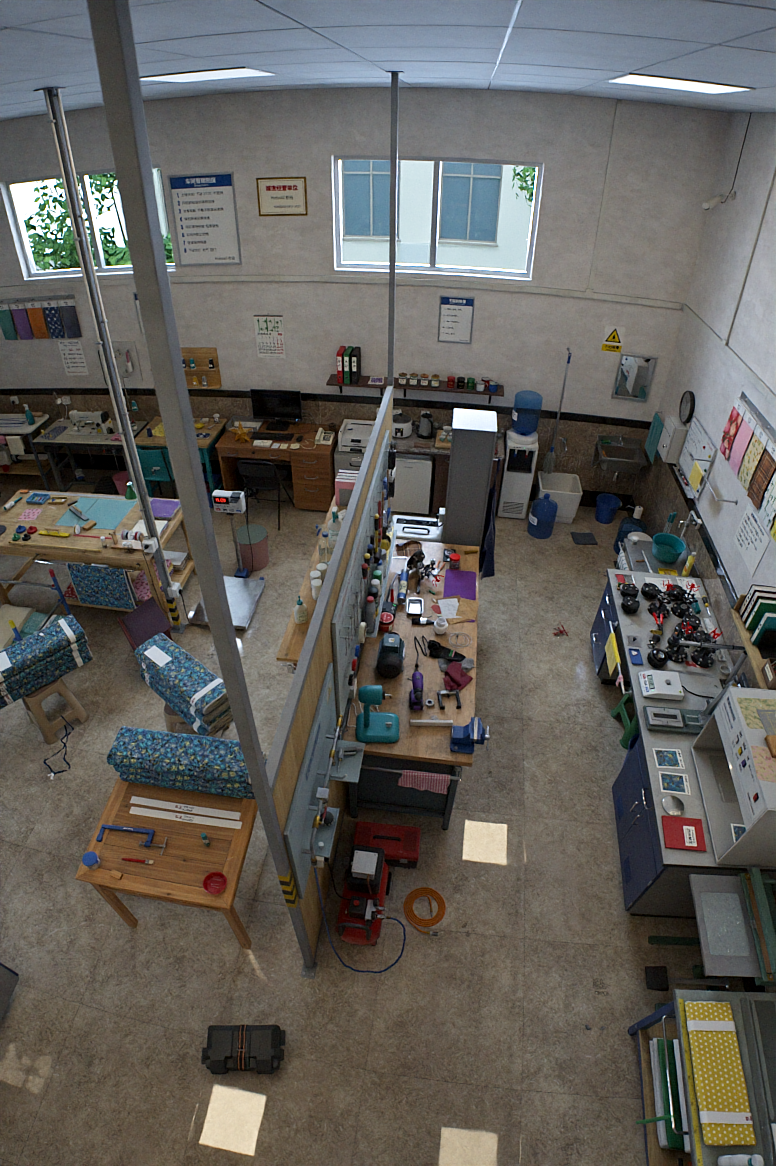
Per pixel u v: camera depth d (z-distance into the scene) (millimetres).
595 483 6286
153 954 3108
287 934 3222
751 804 2452
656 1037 2602
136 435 6253
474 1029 2823
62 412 6715
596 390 5637
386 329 5594
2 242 5441
